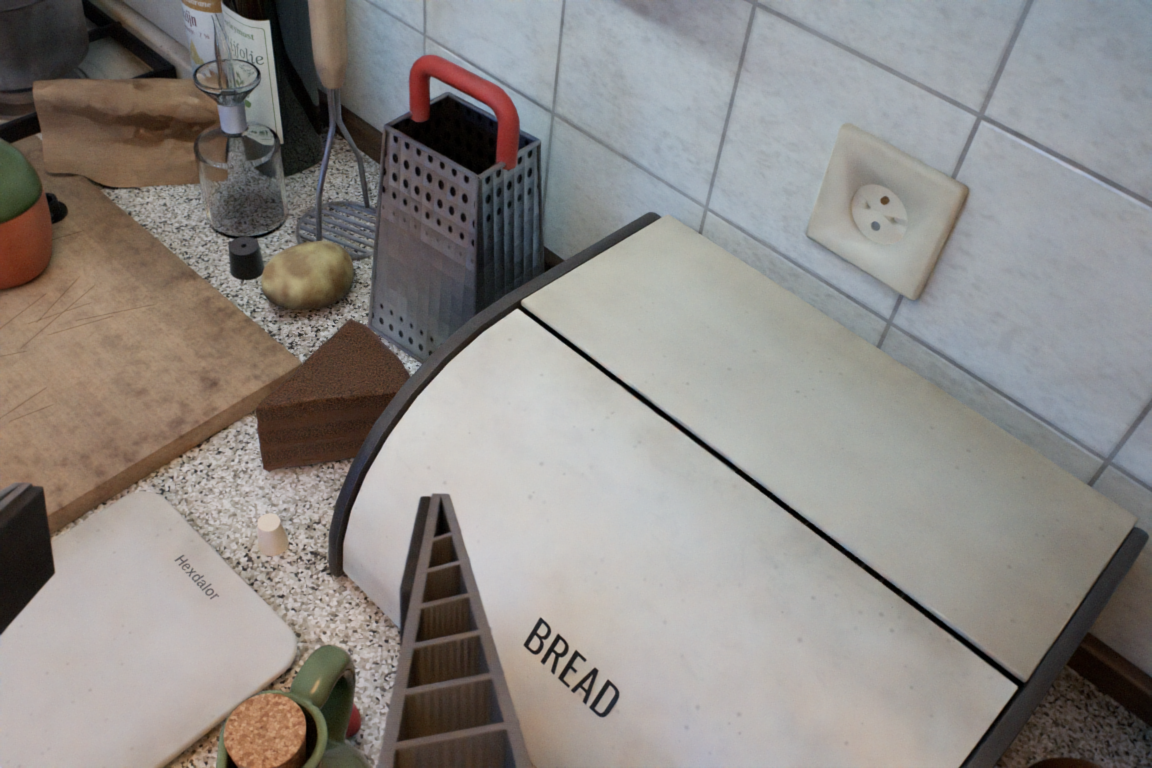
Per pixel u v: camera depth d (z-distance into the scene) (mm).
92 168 882
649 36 655
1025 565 505
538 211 708
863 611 484
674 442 545
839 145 582
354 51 907
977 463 550
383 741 107
